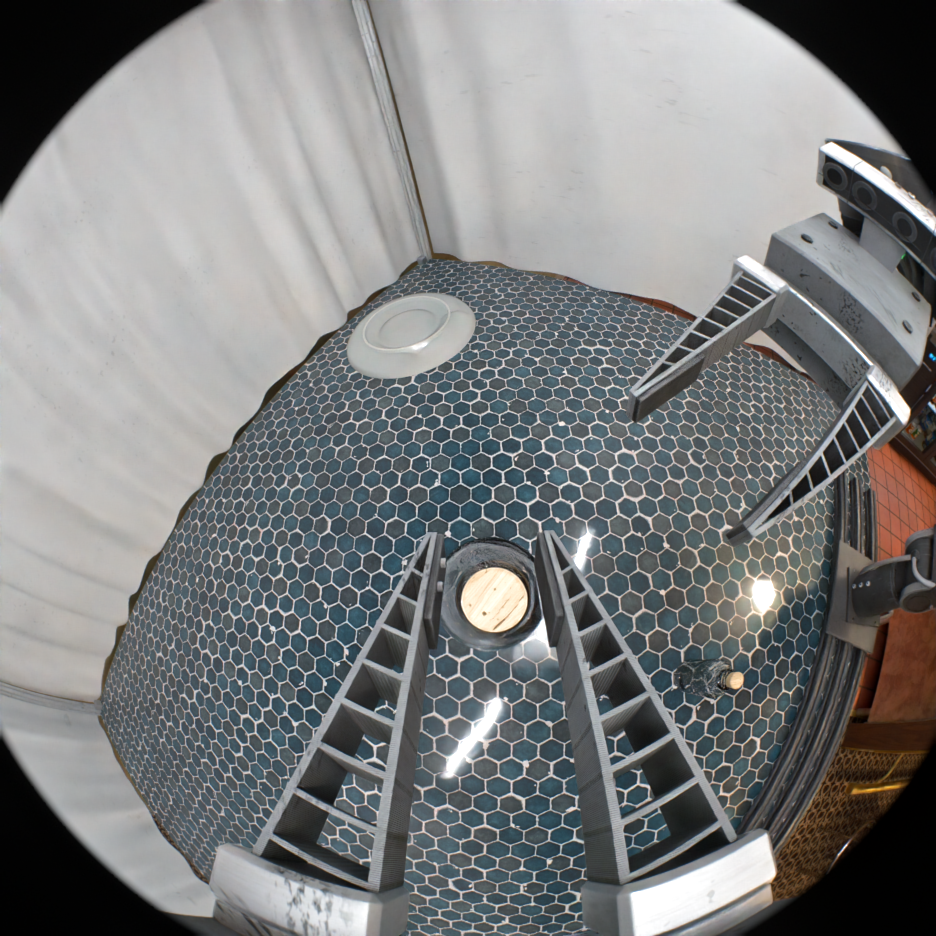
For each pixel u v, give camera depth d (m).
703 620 0.299
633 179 0.381
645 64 0.181
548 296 0.607
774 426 0.397
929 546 0.105
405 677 0.054
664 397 0.096
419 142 0.494
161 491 0.439
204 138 0.217
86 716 0.233
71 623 0.265
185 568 0.424
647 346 0.508
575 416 0.456
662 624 0.308
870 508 0.274
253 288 0.451
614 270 0.555
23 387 0.148
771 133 0.157
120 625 0.377
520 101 0.334
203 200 0.285
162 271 0.300
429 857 0.201
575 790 0.233
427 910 0.148
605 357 0.505
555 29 0.177
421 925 0.130
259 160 0.310
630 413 0.100
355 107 0.371
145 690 0.313
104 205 0.150
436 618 0.077
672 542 0.351
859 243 0.055
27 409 0.163
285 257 0.480
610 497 0.391
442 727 0.290
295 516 0.442
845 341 0.067
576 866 0.174
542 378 0.499
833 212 0.186
